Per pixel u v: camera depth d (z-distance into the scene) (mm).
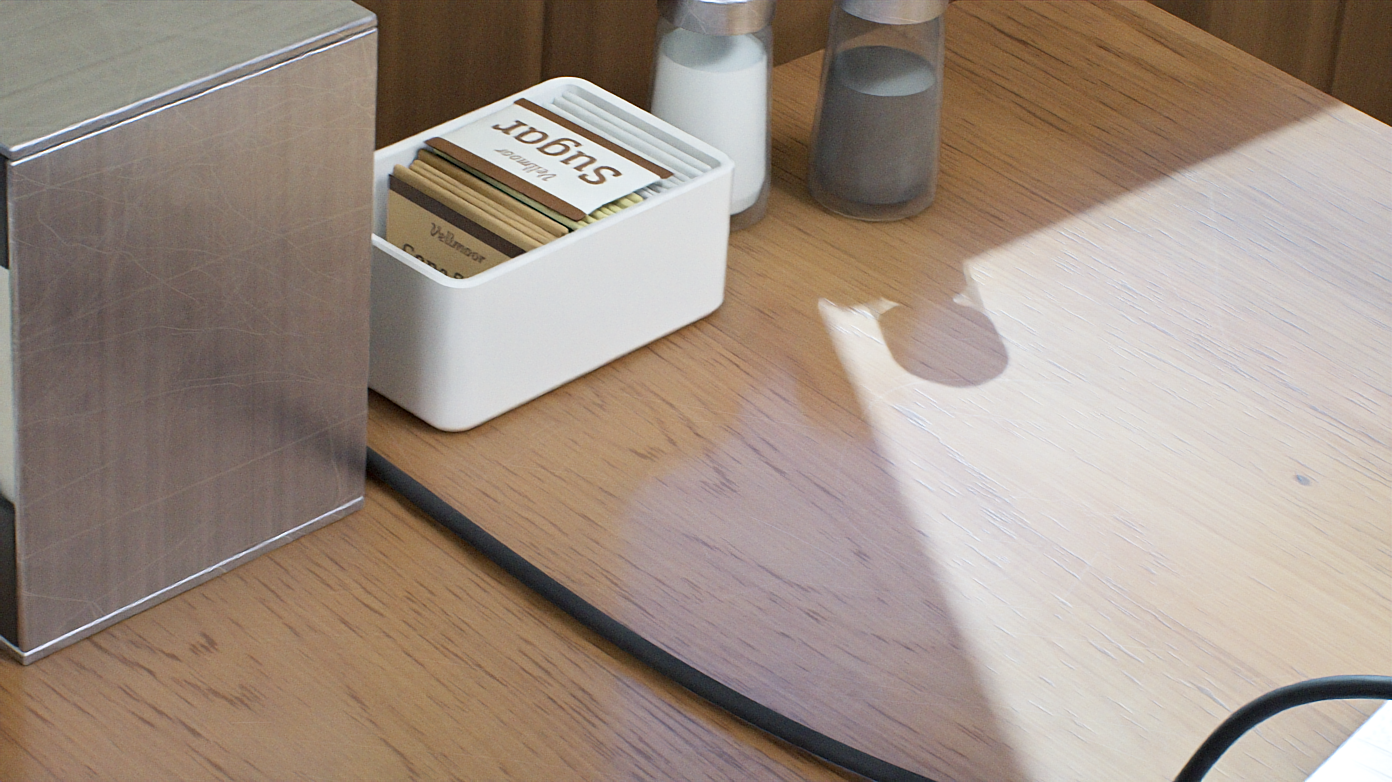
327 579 1084
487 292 1127
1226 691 1068
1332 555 1127
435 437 1147
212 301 1035
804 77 1349
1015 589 1102
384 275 1139
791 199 1278
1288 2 1672
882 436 1163
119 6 1029
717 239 1197
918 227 1268
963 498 1138
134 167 995
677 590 1090
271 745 1020
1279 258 1267
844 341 1206
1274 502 1148
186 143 1004
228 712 1031
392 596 1079
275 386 1066
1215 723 1056
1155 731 1051
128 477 1039
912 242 1260
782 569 1102
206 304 1034
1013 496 1141
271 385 1064
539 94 1221
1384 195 1306
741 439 1157
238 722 1028
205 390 1047
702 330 1206
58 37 1012
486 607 1078
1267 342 1223
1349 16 1707
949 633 1082
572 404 1166
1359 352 1221
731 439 1156
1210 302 1241
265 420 1068
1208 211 1289
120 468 1036
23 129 971
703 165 1190
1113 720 1054
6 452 1024
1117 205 1289
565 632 1071
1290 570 1119
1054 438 1168
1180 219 1284
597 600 1084
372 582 1084
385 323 1146
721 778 1022
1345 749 1034
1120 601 1100
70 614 1045
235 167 1020
